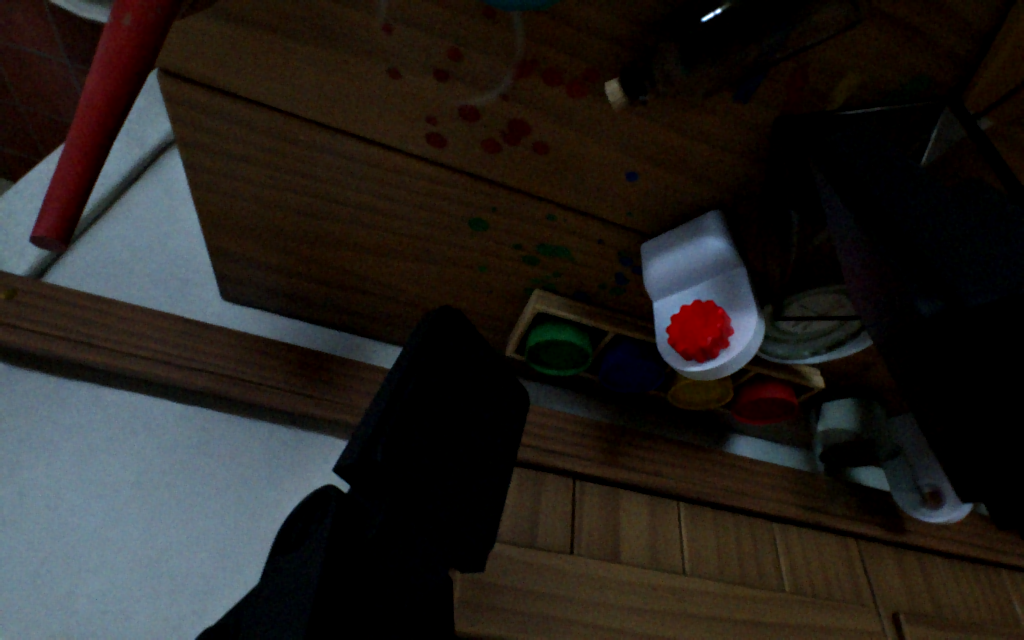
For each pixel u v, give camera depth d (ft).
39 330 1.047
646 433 1.427
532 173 0.942
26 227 1.281
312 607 0.172
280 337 1.392
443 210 1.039
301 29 0.765
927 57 0.709
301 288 1.308
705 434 1.708
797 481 1.512
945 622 1.432
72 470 1.054
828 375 1.397
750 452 1.728
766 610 1.268
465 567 0.264
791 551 1.434
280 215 1.097
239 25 0.769
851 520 1.494
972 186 0.172
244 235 1.162
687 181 0.921
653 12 0.698
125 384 1.187
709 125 0.827
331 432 1.287
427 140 0.904
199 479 1.125
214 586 1.023
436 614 0.231
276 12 0.748
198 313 1.351
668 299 0.983
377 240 1.132
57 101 4.287
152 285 1.353
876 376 1.378
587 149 0.888
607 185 0.947
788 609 1.290
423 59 0.785
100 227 1.399
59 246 0.282
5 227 1.261
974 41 0.685
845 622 1.324
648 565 1.265
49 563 0.954
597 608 1.133
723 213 0.947
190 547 1.047
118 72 0.331
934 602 1.499
